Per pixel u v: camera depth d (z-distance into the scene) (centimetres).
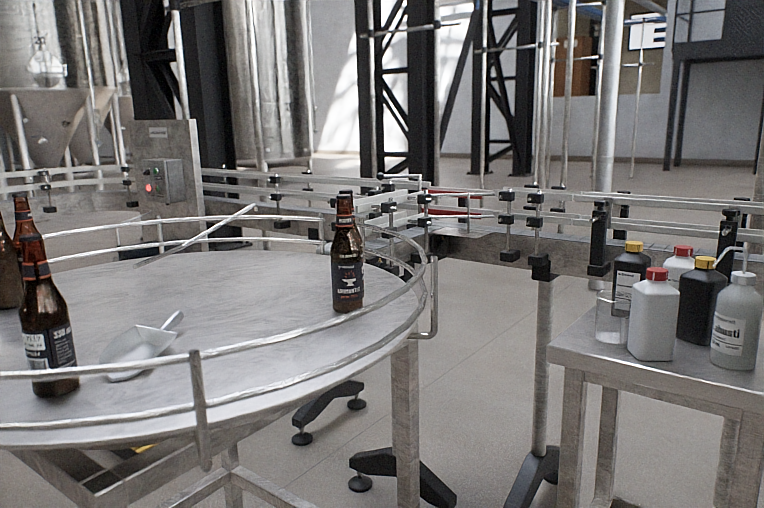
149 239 258.3
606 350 115.5
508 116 1094.5
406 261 174.8
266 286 130.1
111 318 111.7
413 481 132.6
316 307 115.1
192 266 149.2
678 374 104.5
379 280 132.5
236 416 74.5
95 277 141.1
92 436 70.2
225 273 141.7
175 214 241.8
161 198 230.5
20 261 123.1
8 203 278.7
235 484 177.1
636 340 110.7
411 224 196.0
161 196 230.0
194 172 227.9
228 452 176.3
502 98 1067.7
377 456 198.2
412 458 130.9
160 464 77.1
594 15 995.1
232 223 260.2
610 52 384.0
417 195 169.1
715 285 113.5
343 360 81.7
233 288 129.2
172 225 244.8
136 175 253.9
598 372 113.4
